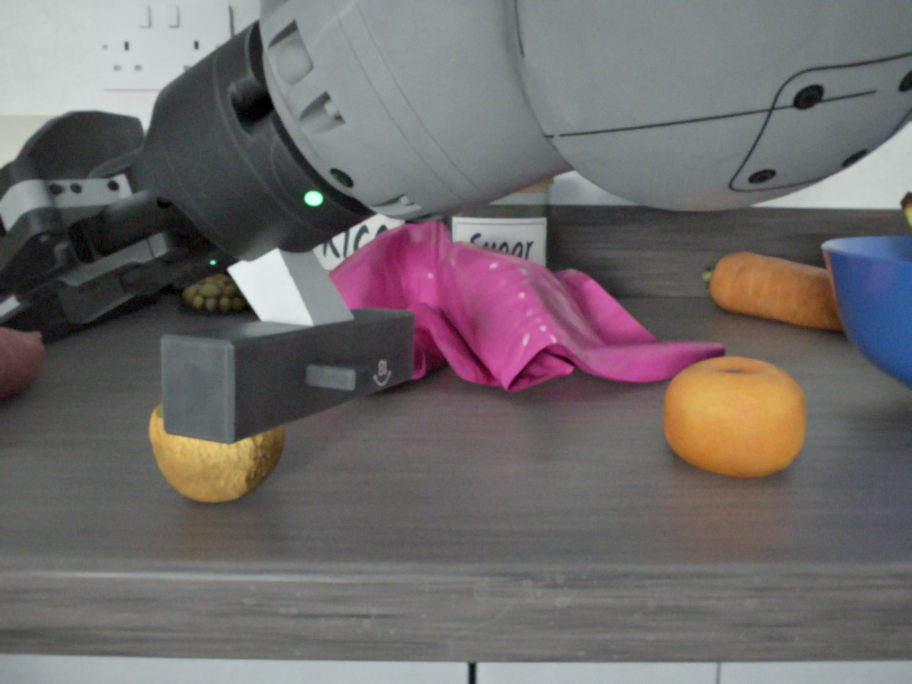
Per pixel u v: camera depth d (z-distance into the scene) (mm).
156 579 246
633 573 247
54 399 428
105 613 249
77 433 372
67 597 248
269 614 249
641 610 248
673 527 276
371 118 201
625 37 140
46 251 237
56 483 311
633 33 139
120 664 277
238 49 227
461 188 220
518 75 165
